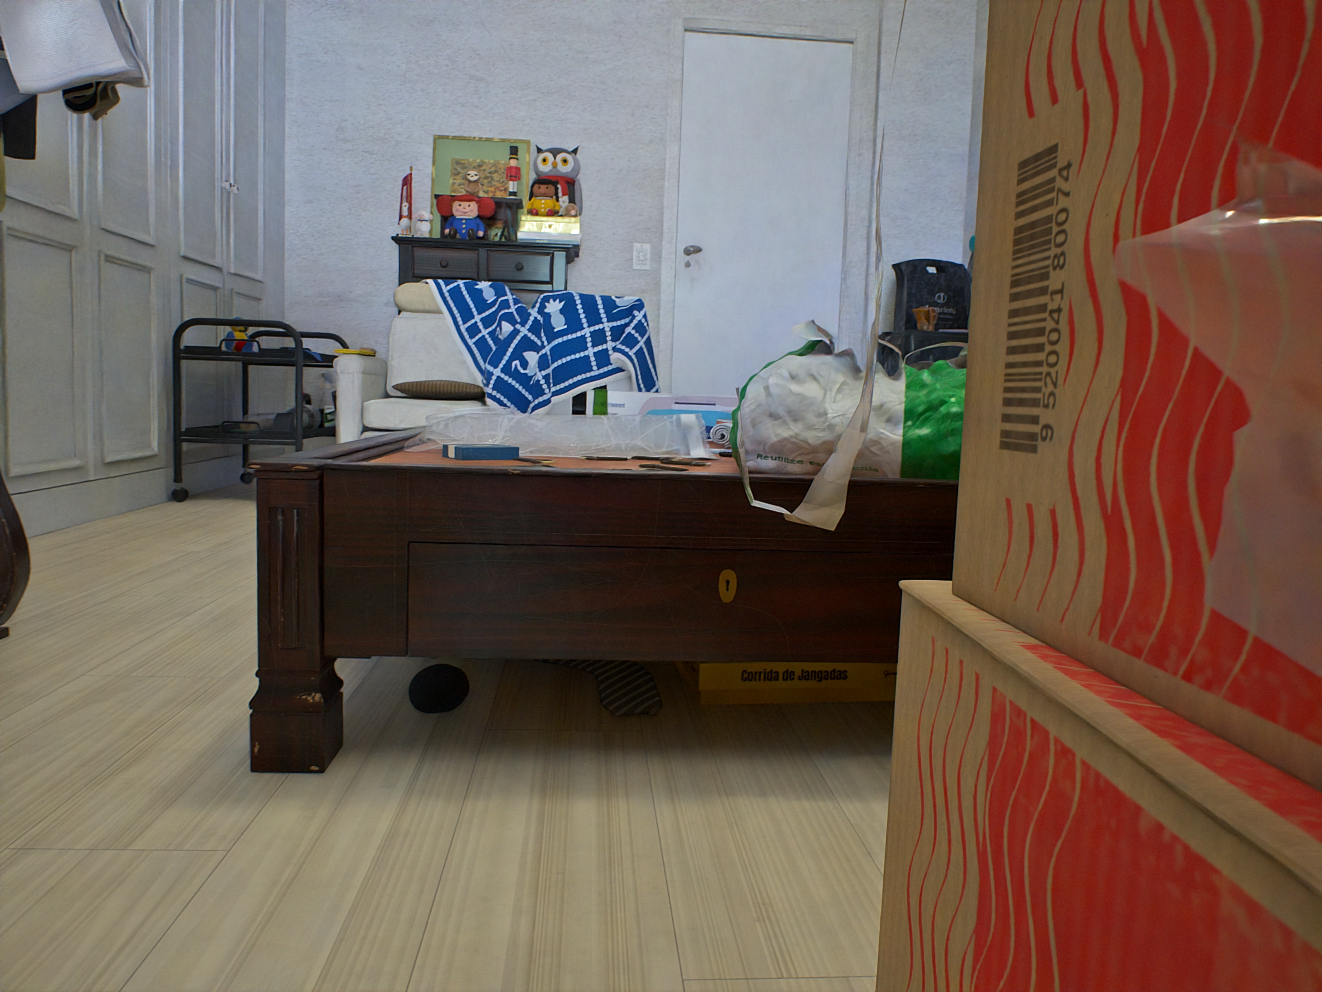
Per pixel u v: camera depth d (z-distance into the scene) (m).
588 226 4.284
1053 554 0.235
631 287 4.328
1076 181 0.228
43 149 2.308
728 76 4.267
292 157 4.151
